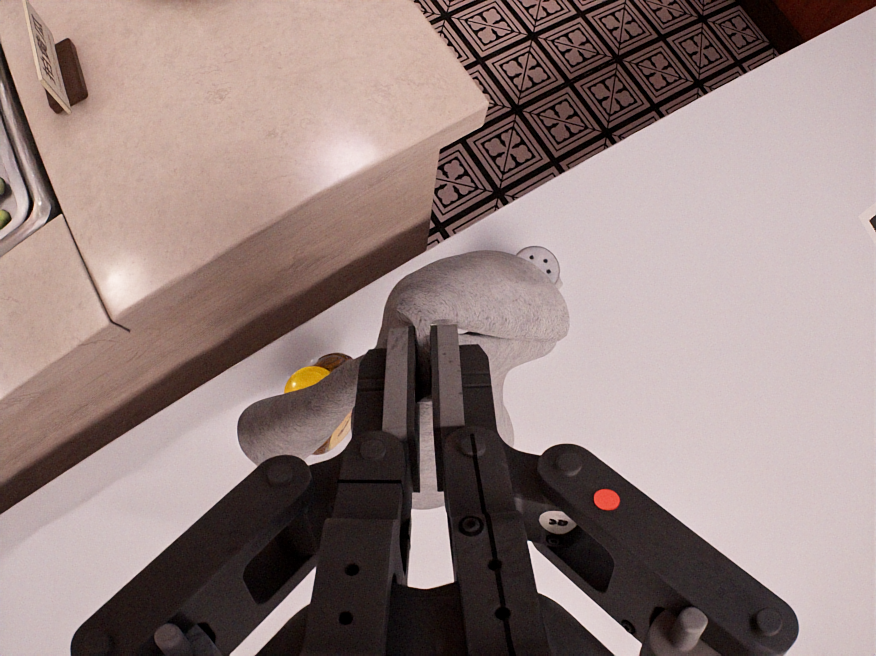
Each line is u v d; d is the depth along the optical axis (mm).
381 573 103
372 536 108
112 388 593
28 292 429
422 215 692
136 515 562
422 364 160
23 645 528
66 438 636
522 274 238
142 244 441
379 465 127
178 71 467
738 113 678
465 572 102
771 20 1515
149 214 445
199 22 476
